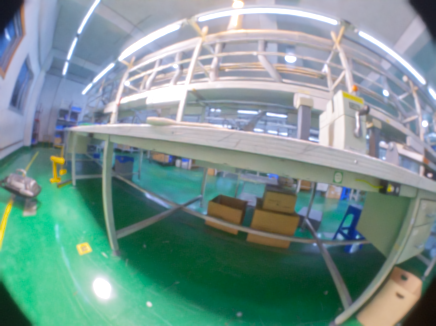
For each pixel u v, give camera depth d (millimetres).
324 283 419
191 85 1016
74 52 1566
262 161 272
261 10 540
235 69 1510
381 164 116
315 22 1043
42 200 447
